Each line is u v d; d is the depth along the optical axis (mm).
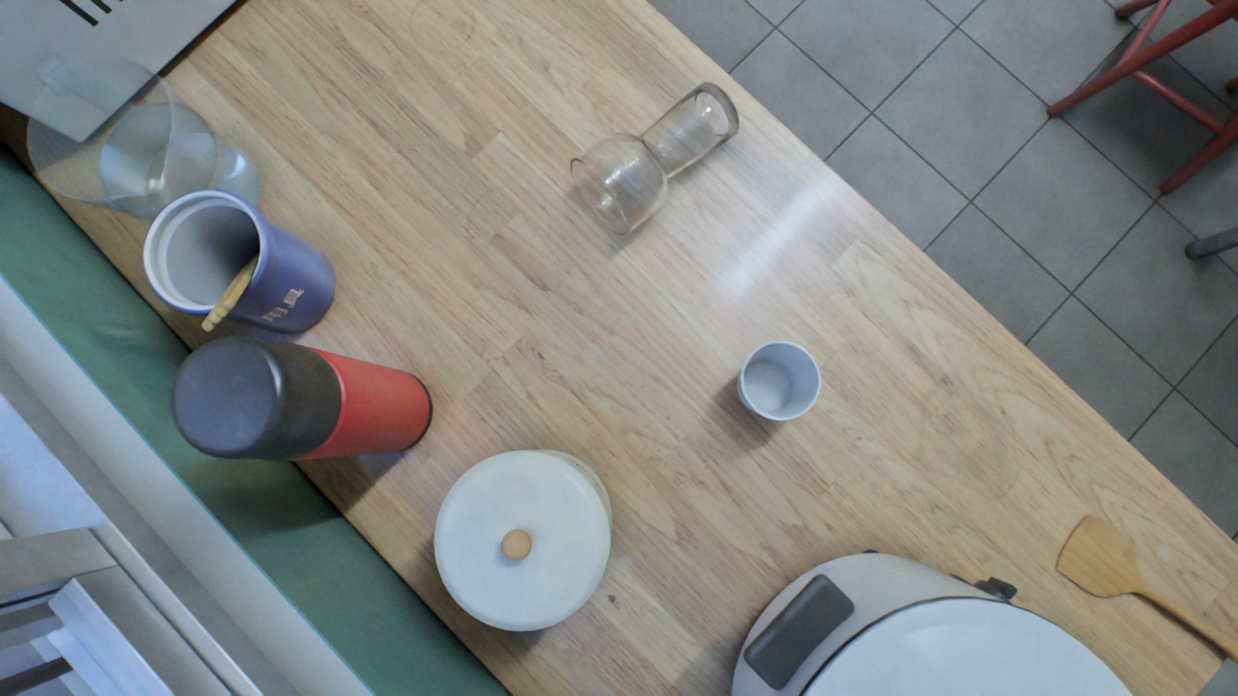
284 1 676
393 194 651
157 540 454
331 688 446
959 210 1499
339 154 657
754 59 1547
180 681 392
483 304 637
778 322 630
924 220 1497
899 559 553
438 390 629
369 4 674
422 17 671
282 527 520
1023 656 402
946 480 611
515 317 635
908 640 408
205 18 651
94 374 479
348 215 649
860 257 636
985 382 621
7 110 669
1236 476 1422
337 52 669
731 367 626
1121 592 592
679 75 660
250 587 455
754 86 1540
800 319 630
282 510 541
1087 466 610
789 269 636
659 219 643
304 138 659
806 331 629
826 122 1527
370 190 652
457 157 654
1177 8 1545
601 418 623
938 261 1486
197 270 567
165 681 383
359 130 659
